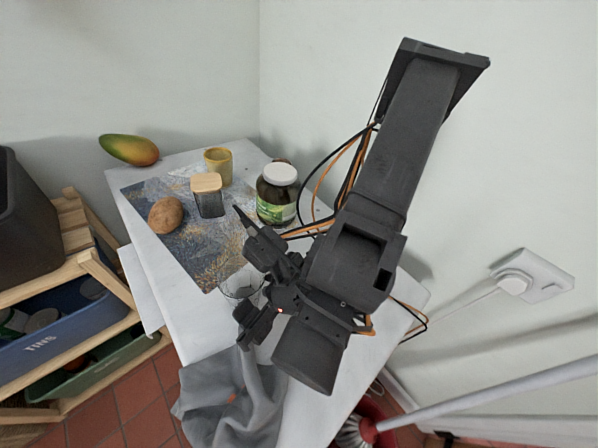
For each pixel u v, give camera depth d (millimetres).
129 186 626
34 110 537
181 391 323
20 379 628
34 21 462
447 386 759
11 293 467
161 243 513
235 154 826
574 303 412
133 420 876
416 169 185
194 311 420
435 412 566
